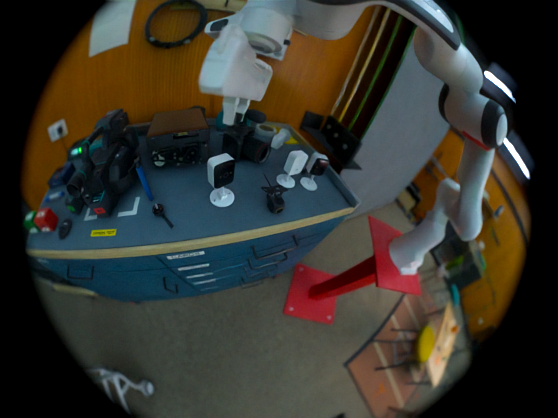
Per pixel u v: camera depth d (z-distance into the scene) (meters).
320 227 0.472
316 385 0.498
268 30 0.117
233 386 0.428
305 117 0.789
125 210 0.228
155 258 0.242
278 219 0.347
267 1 0.083
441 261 1.651
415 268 0.448
